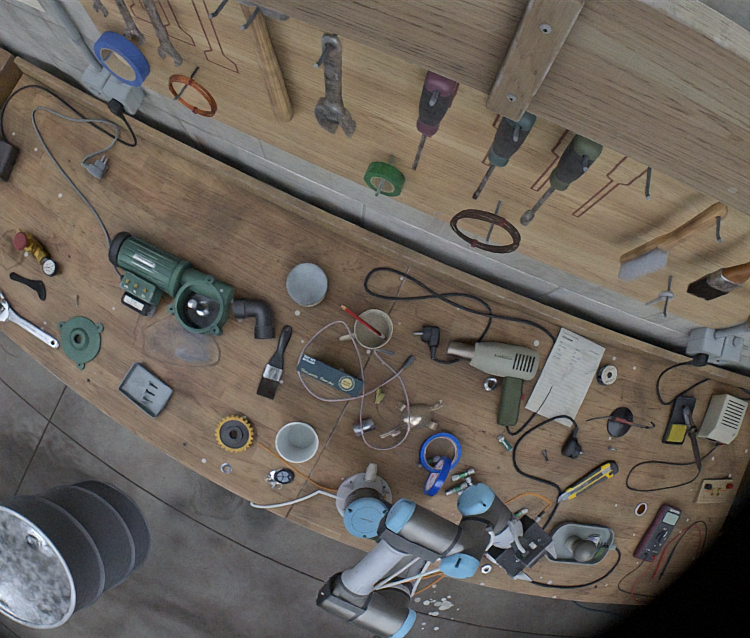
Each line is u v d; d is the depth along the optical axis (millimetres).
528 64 330
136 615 1473
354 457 1063
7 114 1544
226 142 1309
